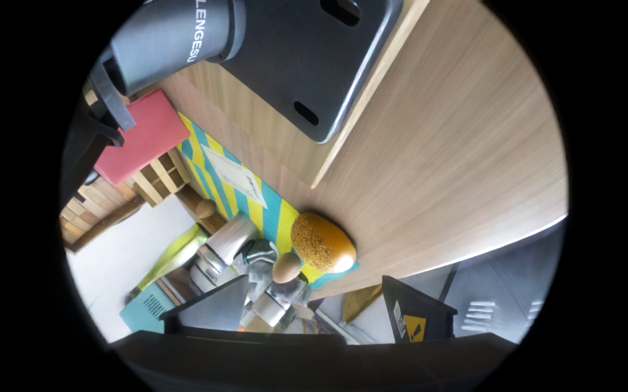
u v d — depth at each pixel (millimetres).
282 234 355
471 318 663
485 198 98
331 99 91
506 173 84
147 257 922
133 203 622
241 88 144
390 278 126
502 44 58
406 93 92
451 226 123
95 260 658
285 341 60
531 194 82
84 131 58
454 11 61
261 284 532
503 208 95
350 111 101
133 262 856
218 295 93
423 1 59
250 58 105
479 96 74
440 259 148
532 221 88
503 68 63
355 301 1181
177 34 75
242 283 125
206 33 84
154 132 281
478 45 64
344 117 103
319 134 110
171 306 946
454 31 66
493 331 562
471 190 101
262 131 163
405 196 132
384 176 132
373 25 62
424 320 79
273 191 259
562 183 69
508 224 98
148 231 826
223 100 169
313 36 77
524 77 60
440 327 68
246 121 168
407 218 143
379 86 98
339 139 119
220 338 59
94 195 508
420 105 91
